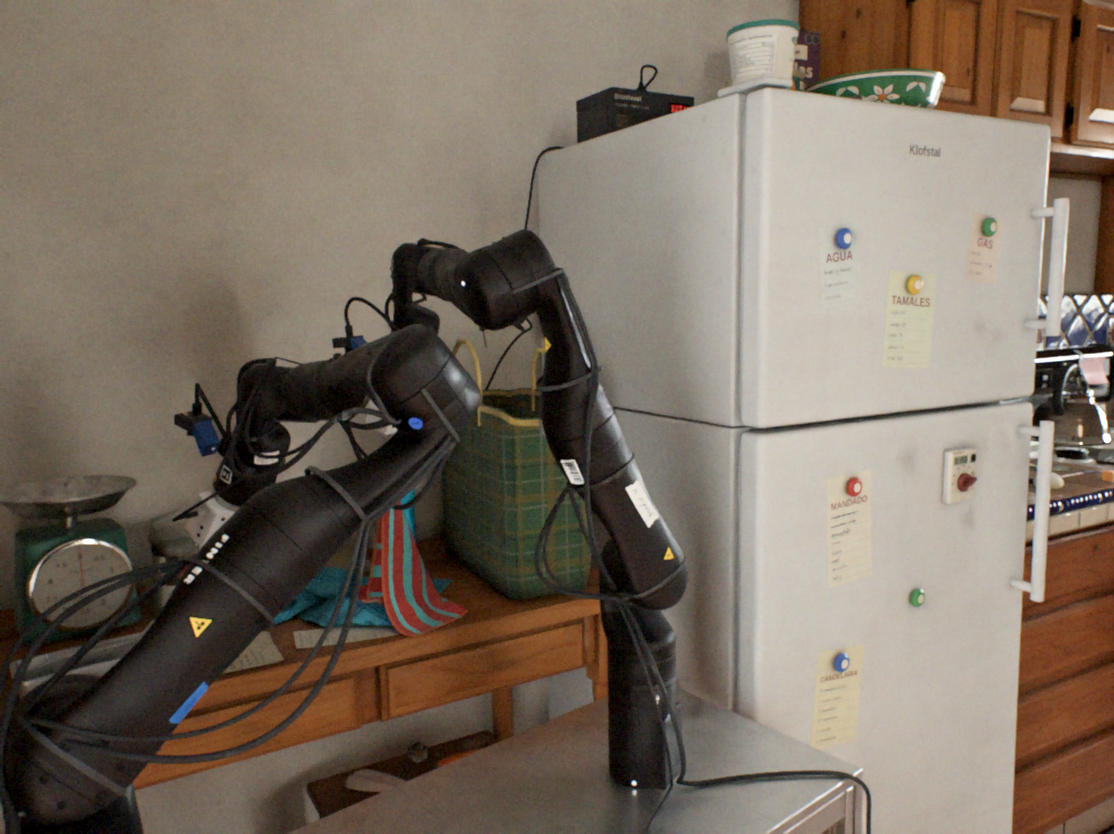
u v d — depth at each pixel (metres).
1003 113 2.145
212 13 1.536
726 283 1.355
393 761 1.788
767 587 1.359
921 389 1.494
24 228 1.431
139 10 1.480
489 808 1.102
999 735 1.724
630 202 1.556
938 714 1.617
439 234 1.791
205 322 1.583
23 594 1.290
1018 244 1.584
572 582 1.479
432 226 1.782
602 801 1.112
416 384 0.811
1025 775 1.982
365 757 1.836
